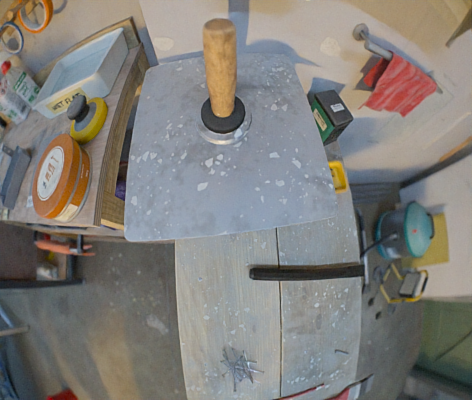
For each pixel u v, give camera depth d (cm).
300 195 22.0
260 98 26.2
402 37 18.2
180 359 85.8
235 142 23.9
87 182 20.5
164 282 99.7
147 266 102.1
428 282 71.3
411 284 71.6
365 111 44.8
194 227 20.9
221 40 12.6
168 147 23.8
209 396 25.7
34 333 73.5
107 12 21.2
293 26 24.7
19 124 27.5
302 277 31.3
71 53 24.2
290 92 26.7
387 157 74.2
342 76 34.2
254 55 29.5
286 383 26.4
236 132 23.6
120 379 76.7
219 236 35.5
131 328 90.0
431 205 77.9
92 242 104.7
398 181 116.1
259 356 28.7
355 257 33.8
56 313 85.5
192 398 25.3
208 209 21.5
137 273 100.6
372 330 86.1
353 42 24.8
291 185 22.3
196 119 24.4
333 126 32.7
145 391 75.9
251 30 26.3
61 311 86.9
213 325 30.7
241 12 22.8
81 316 88.3
